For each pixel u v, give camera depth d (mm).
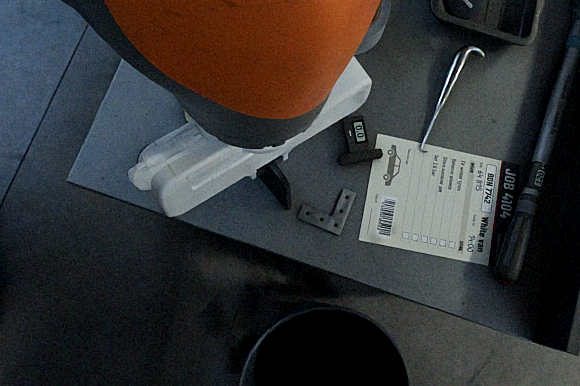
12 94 1461
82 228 1424
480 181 666
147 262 1431
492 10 708
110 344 1384
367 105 664
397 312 1498
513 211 665
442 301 634
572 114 701
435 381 1479
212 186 384
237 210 620
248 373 1019
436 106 669
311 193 635
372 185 646
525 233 628
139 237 1440
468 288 641
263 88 200
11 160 1431
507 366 1513
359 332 1448
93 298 1398
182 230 1458
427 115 673
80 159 606
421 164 659
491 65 697
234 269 1459
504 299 644
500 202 664
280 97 213
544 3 725
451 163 664
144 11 167
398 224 642
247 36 166
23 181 1425
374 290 1500
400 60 681
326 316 1460
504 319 640
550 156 659
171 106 631
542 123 677
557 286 625
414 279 634
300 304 1456
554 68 709
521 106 693
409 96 674
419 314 1505
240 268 1461
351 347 1455
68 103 1477
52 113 1467
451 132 673
